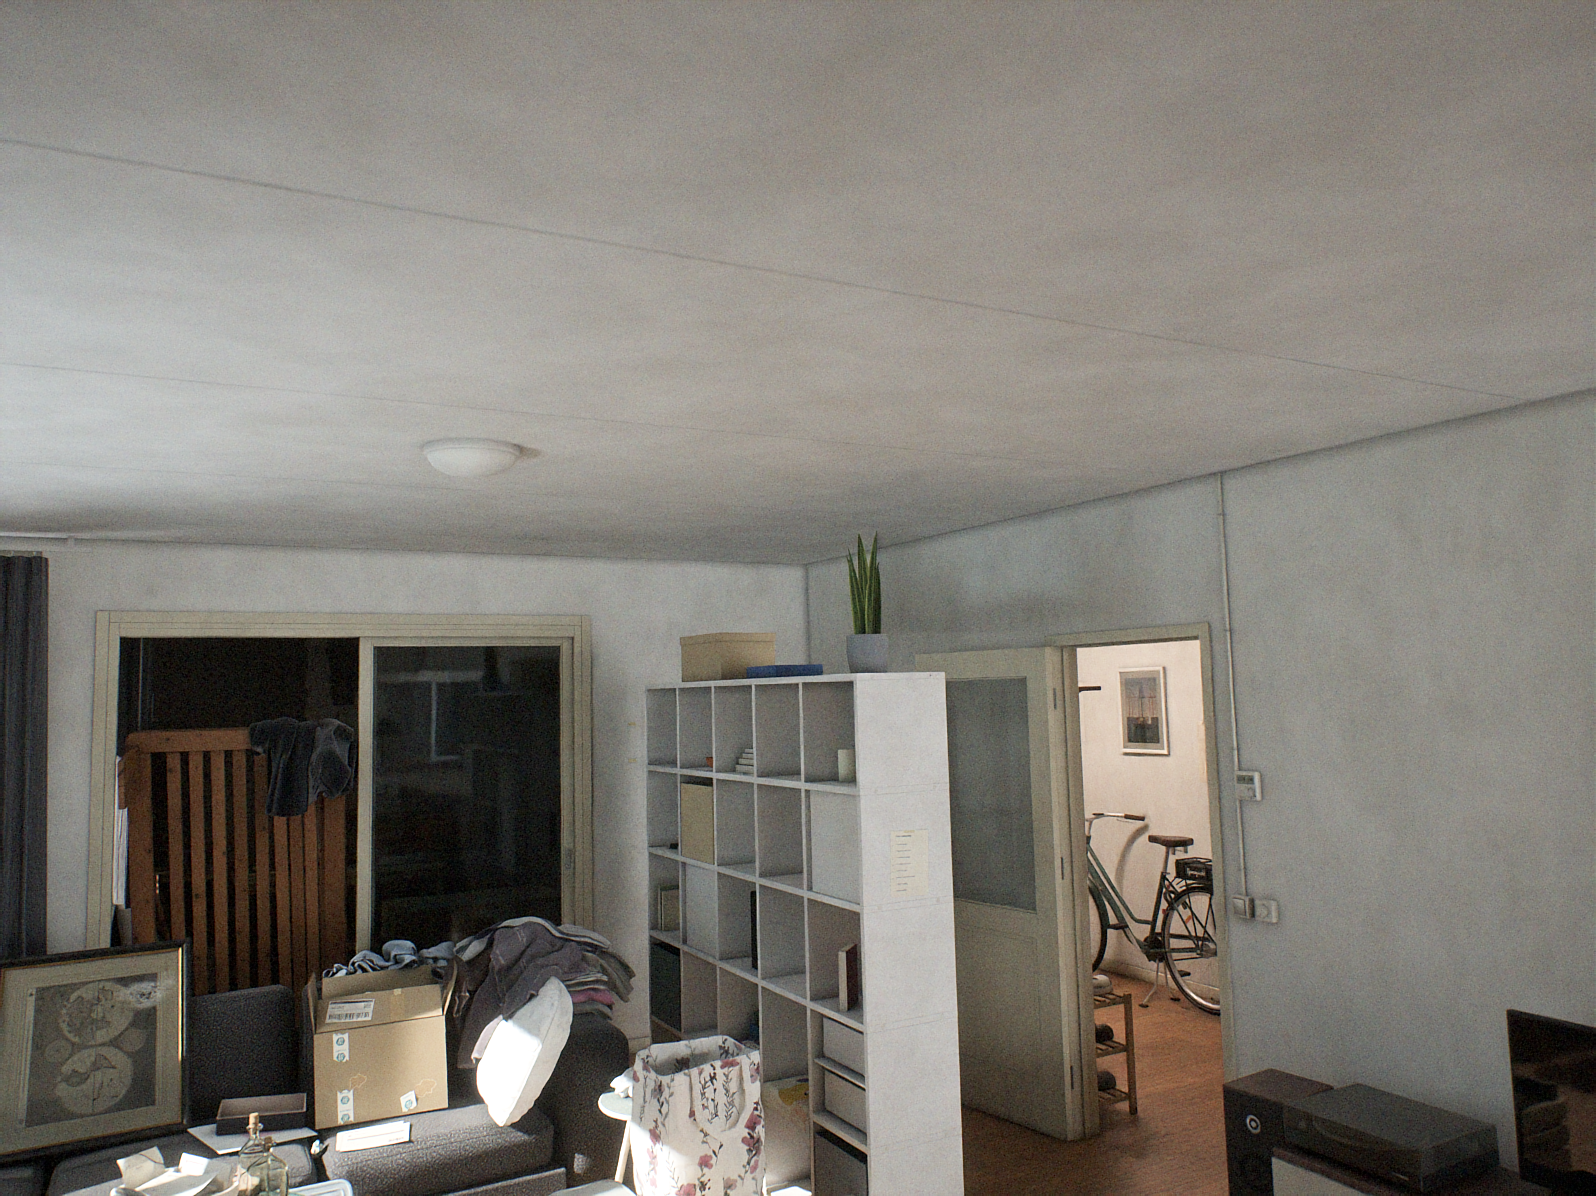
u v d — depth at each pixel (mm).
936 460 3883
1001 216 1890
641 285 2165
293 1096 4190
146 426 3148
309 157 1627
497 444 3430
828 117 1551
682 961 4953
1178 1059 5808
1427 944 3507
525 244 1957
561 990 4078
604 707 6248
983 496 4632
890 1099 3684
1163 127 1602
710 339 2504
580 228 1896
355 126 1543
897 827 3793
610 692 6272
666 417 3192
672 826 5381
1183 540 4381
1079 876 4951
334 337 2426
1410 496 3589
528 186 1736
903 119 1561
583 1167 4069
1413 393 3132
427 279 2107
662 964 5137
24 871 4912
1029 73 1452
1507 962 3299
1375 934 3656
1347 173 1762
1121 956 7561
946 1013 3815
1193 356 2726
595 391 2904
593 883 6128
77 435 3231
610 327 2406
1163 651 7308
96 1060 4010
